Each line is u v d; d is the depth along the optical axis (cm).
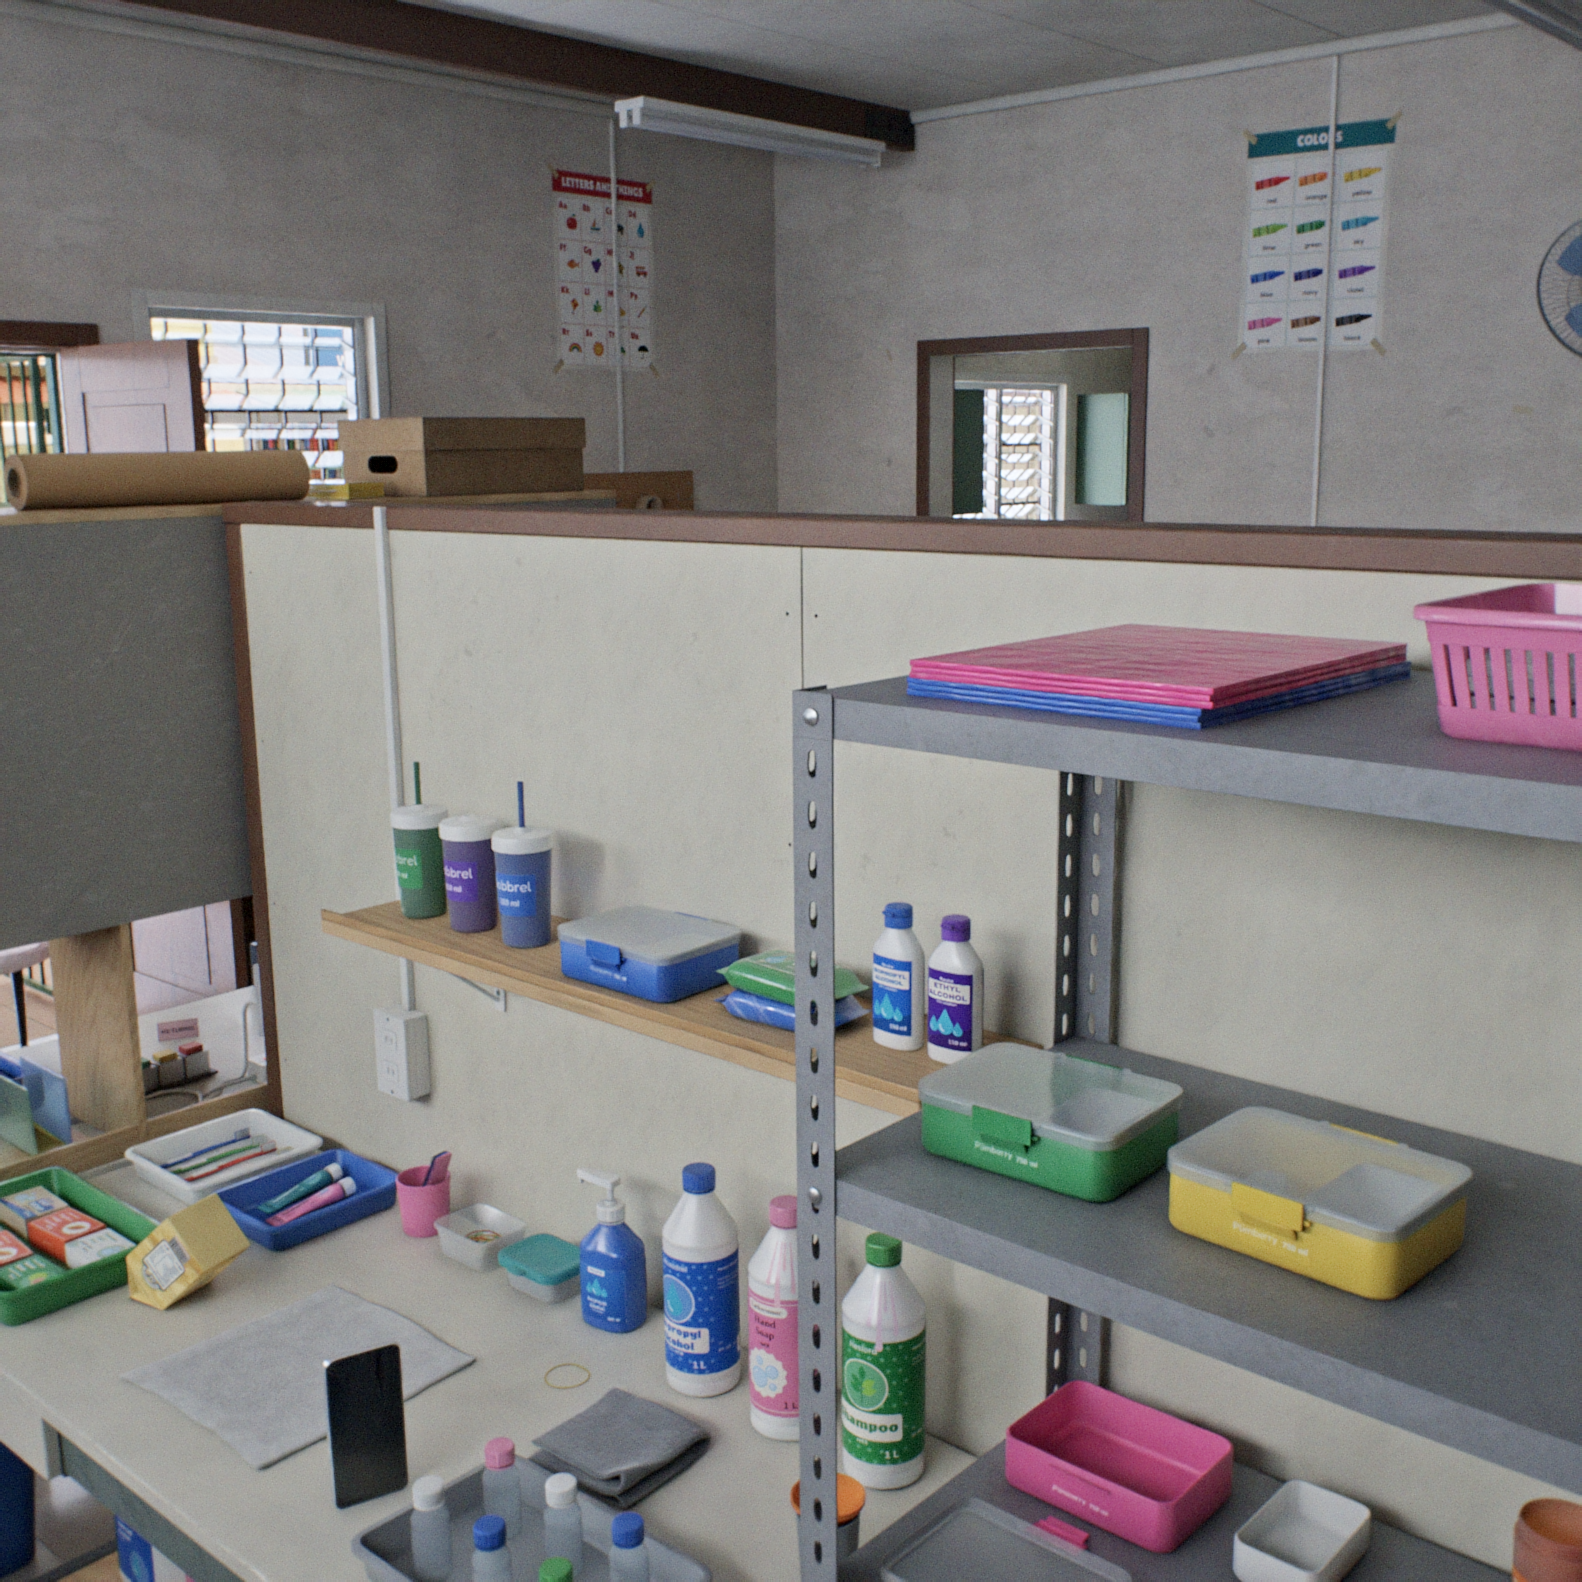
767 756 184.9
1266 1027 149.5
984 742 114.0
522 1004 221.0
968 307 644.2
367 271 561.3
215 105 514.9
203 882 258.2
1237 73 559.8
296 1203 237.8
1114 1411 158.4
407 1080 234.6
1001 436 845.3
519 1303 210.2
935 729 116.6
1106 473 878.2
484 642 214.7
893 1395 169.4
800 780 125.4
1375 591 137.0
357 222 556.2
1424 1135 136.4
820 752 123.7
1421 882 138.1
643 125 552.9
